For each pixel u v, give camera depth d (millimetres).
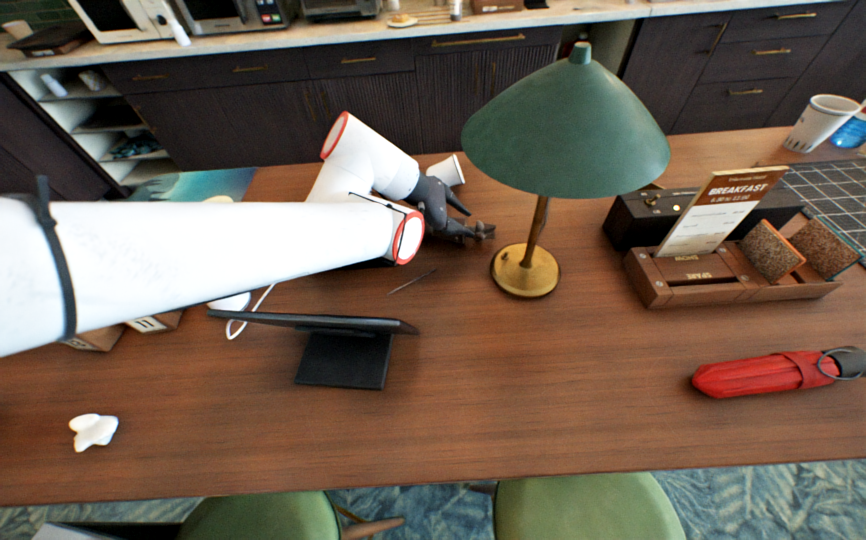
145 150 2225
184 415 503
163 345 583
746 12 1675
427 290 624
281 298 633
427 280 639
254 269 255
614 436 450
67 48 1717
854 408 454
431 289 625
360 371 518
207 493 436
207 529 603
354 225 358
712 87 1965
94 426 474
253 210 265
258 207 272
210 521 611
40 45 1646
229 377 537
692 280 553
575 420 465
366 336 514
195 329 600
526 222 725
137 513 1181
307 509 619
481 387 503
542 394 491
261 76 1814
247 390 522
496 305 594
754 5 1617
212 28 1706
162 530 607
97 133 2218
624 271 625
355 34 1642
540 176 342
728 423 451
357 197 461
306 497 634
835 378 439
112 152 2252
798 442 432
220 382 533
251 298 637
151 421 500
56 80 1995
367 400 500
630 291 596
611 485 608
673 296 540
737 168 800
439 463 442
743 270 556
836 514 1064
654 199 590
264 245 258
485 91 1927
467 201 782
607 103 334
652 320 556
